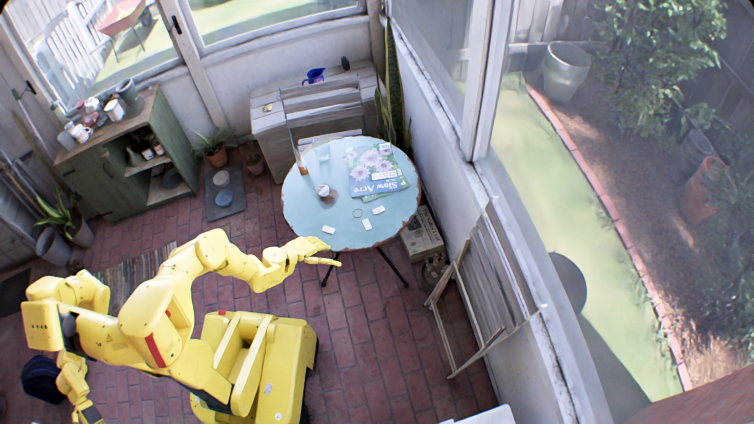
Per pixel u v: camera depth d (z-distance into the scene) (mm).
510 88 1037
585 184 803
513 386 1508
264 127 2131
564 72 750
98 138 1876
